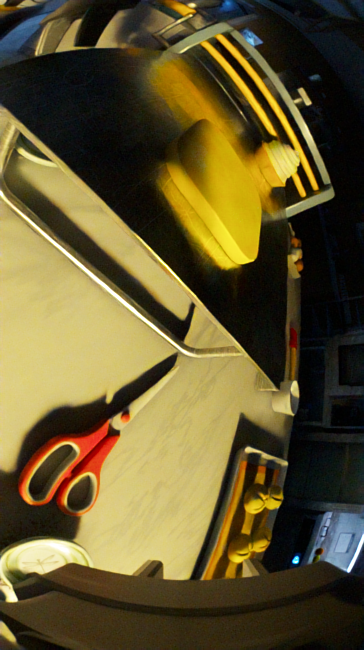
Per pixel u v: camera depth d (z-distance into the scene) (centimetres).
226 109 26.9
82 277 21.0
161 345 27.5
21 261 16.8
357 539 114.3
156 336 27.1
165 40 22.8
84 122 8.9
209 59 24.8
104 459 18.6
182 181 13.4
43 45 8.6
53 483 14.8
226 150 18.8
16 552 10.1
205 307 14.2
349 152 358.3
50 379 17.5
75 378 19.2
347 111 282.3
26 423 15.3
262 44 222.9
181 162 12.7
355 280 278.8
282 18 122.6
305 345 282.5
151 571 7.2
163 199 12.7
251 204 20.5
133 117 11.7
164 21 59.0
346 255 310.5
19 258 16.6
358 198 347.3
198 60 26.1
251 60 267.5
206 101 21.7
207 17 67.5
